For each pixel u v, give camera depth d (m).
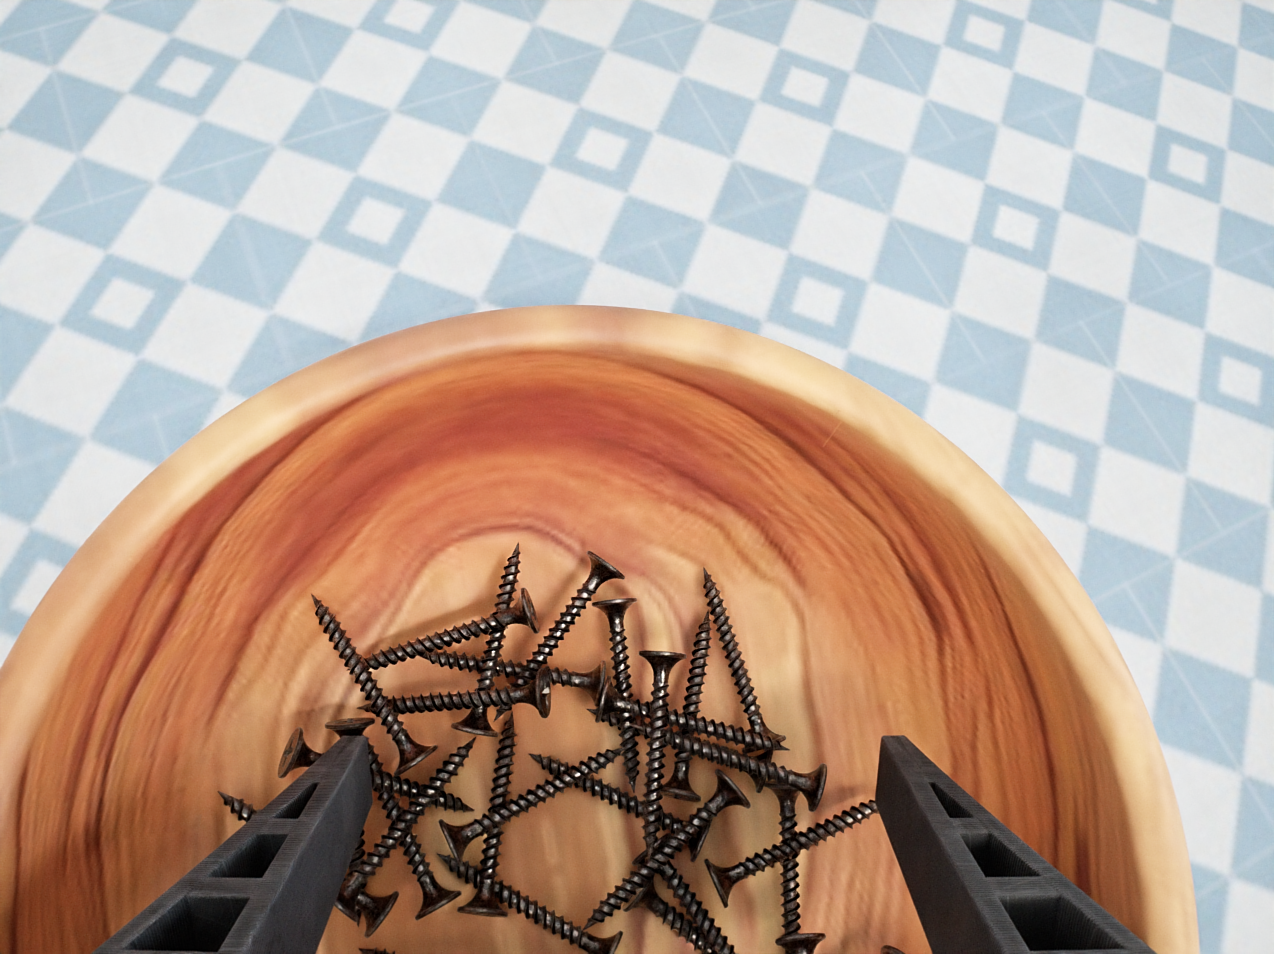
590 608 0.178
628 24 0.248
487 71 0.238
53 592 0.122
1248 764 0.189
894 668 0.166
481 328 0.140
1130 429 0.216
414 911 0.157
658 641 0.177
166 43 0.233
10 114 0.221
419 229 0.219
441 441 0.160
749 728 0.173
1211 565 0.205
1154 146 0.249
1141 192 0.242
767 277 0.222
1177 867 0.120
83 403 0.196
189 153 0.221
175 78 0.229
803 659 0.174
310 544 0.158
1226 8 0.272
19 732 0.115
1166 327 0.227
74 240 0.210
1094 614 0.133
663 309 0.216
